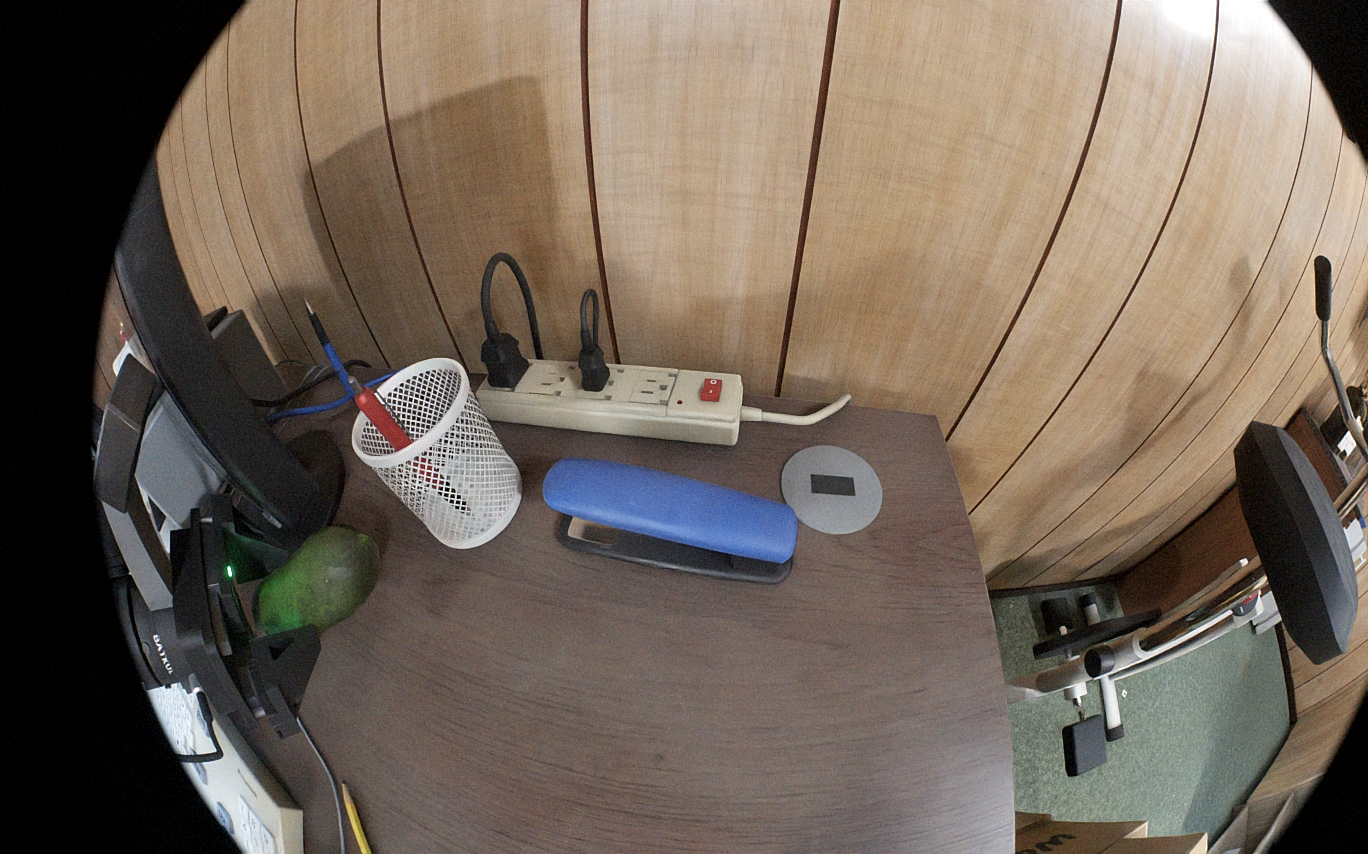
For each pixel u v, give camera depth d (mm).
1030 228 255
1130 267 254
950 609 210
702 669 180
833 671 184
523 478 249
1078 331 321
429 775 104
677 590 210
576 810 117
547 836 103
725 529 186
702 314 352
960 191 246
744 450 286
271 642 64
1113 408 393
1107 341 322
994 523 619
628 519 179
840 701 172
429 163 221
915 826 120
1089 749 309
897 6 147
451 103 185
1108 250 249
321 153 169
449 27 131
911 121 212
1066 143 192
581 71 189
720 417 262
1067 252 263
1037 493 546
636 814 122
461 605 180
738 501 198
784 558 191
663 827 119
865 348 369
